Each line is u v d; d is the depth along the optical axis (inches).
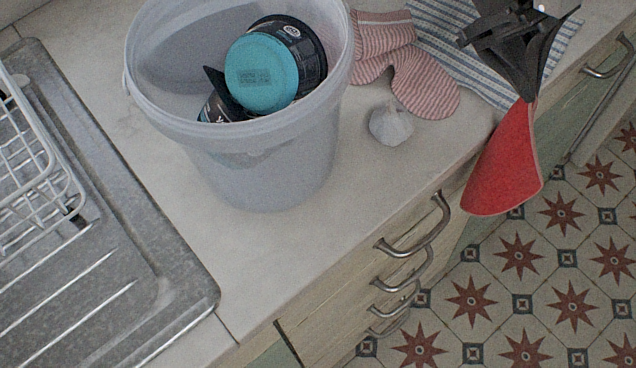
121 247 21.98
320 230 21.77
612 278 55.48
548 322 53.68
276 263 21.17
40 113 25.66
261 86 19.48
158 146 24.14
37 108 25.82
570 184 61.14
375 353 53.18
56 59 27.14
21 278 21.50
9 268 21.74
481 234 58.74
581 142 57.32
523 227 58.88
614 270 55.89
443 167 22.89
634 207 59.31
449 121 24.02
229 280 20.92
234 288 20.76
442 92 24.57
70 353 19.93
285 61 18.94
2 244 22.30
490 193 24.87
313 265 21.06
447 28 26.52
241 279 20.92
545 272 56.25
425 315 54.77
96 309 20.65
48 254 21.86
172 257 21.40
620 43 35.20
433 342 53.40
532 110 20.64
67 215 21.67
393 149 23.45
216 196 22.75
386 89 25.05
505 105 24.23
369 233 21.67
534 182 24.30
